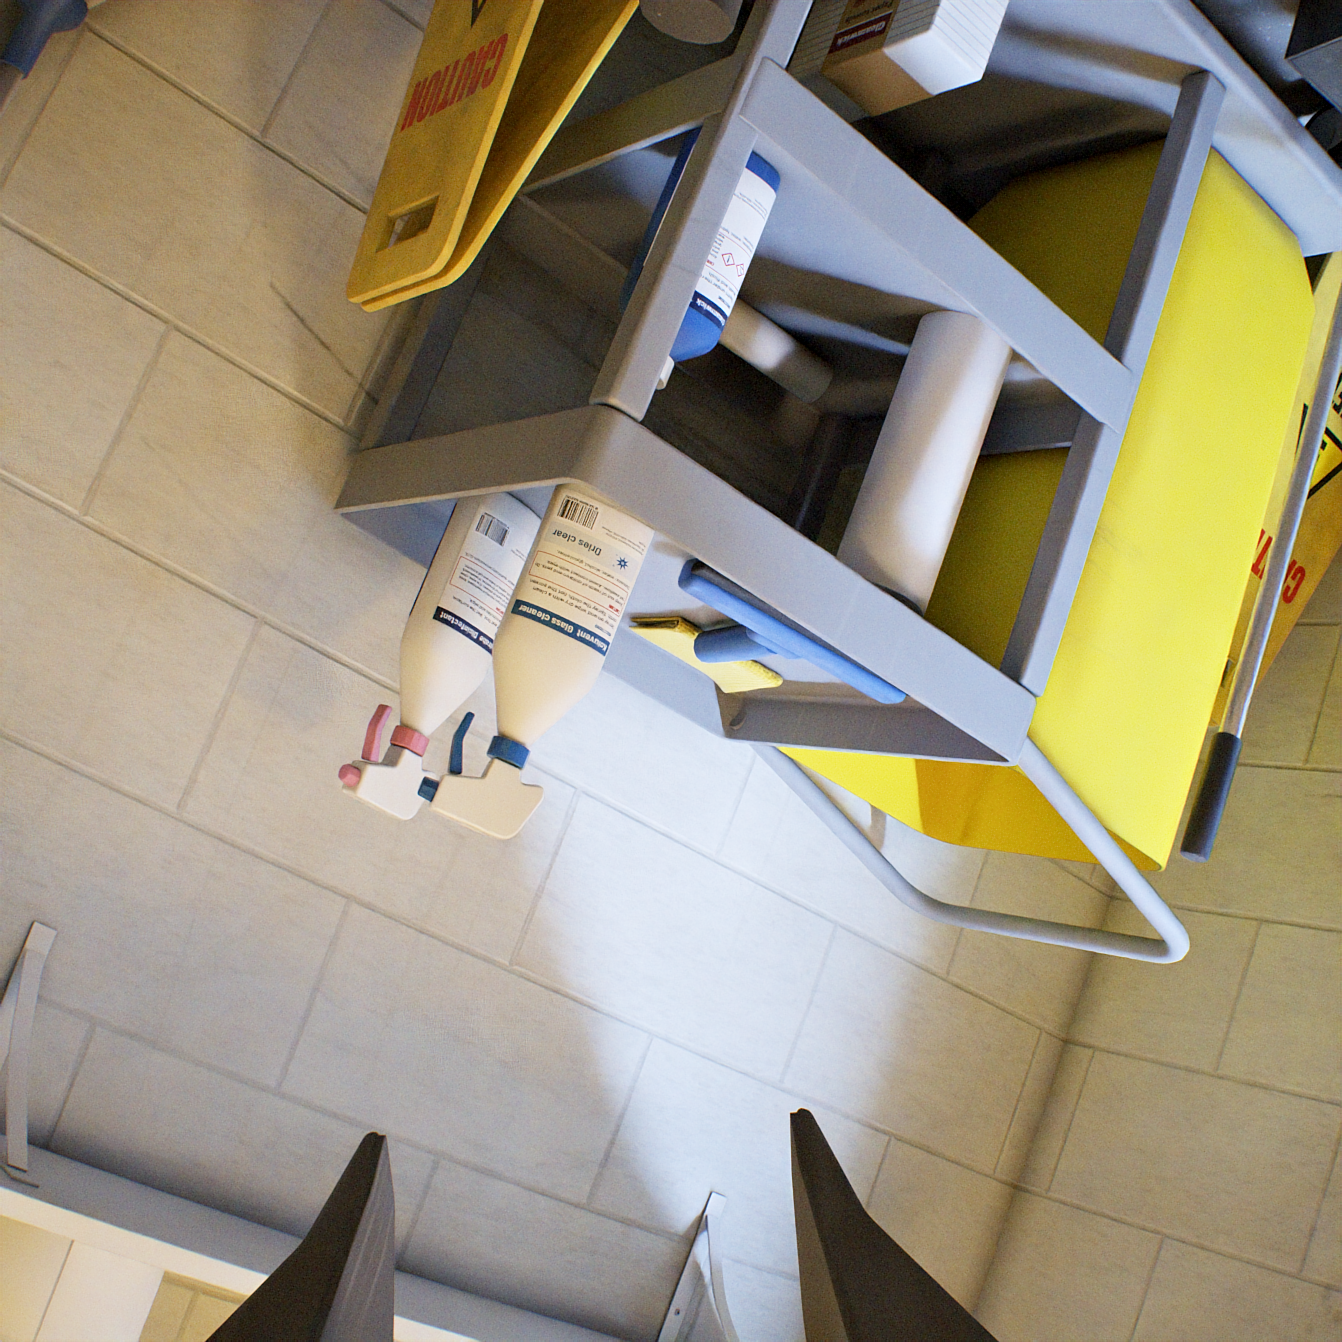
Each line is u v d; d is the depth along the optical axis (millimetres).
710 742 2031
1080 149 2000
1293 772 2281
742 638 1689
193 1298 1679
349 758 1773
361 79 1764
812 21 1890
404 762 1584
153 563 1652
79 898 1614
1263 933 2211
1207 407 1837
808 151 1459
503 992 1879
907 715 1763
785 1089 2103
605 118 1600
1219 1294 2032
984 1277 2308
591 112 1924
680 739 2007
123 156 1623
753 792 2067
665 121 1494
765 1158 2088
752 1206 2078
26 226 1572
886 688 1658
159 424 1652
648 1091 1989
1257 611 1679
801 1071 2117
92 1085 1621
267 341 1714
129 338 1633
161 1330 1660
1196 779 2404
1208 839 1619
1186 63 1780
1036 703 1629
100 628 1623
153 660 1654
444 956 1838
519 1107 1892
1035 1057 2352
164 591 1659
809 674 1810
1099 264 1861
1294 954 2161
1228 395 1859
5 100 1502
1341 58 1748
